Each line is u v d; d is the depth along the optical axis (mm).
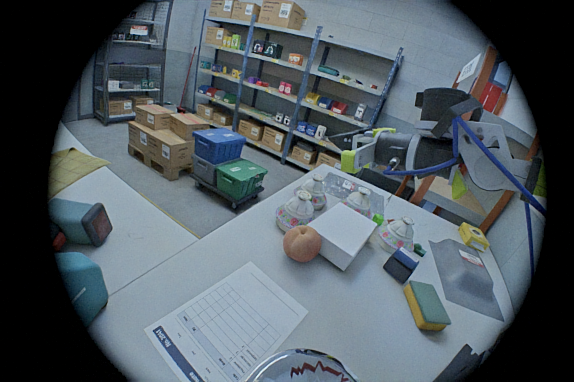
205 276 370
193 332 285
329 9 2597
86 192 441
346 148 360
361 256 536
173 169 2061
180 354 255
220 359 266
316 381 238
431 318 376
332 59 2823
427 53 2317
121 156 2222
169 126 2253
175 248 400
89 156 557
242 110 3256
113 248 354
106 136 2505
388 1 2274
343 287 436
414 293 427
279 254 465
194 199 1975
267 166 3060
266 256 450
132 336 252
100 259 327
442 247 650
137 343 247
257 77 3350
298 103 2829
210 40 3121
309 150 3085
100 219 331
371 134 362
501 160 211
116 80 2688
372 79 2699
